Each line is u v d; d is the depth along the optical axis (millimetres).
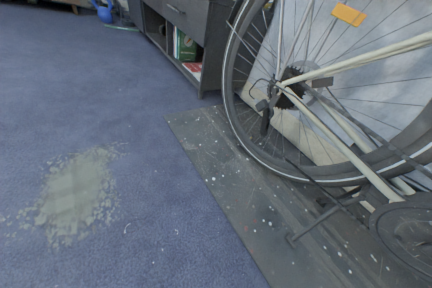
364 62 345
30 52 828
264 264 425
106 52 1048
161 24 1261
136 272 353
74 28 1184
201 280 372
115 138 589
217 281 378
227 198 532
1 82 635
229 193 547
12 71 695
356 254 512
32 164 452
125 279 341
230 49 578
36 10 1235
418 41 227
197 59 1111
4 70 686
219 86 891
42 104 611
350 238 547
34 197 400
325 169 435
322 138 736
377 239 338
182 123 741
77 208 406
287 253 460
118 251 369
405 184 343
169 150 615
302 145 822
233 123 705
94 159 510
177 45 957
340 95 629
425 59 442
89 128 590
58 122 573
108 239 380
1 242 331
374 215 329
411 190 336
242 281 390
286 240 481
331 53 610
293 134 845
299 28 319
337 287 432
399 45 240
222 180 577
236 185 578
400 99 503
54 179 439
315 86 431
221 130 780
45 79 714
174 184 522
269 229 495
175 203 480
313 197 633
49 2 1440
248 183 598
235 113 686
